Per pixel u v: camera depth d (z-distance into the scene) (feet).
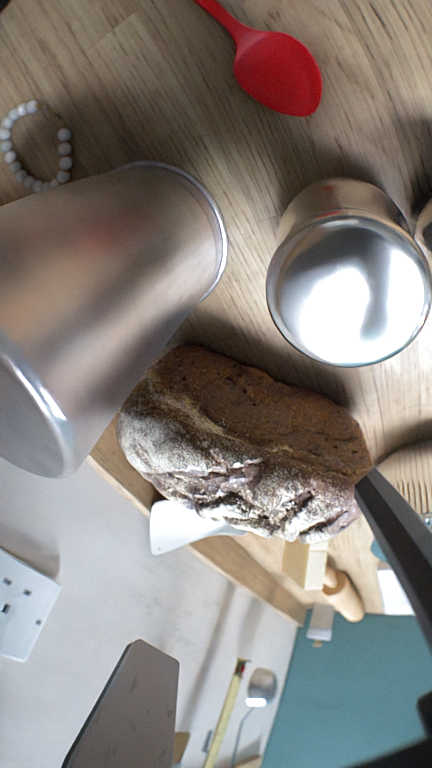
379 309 0.255
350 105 0.324
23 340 0.200
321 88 0.297
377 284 0.241
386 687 1.695
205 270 0.491
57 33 0.289
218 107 0.378
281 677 2.067
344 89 0.309
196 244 0.440
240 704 1.478
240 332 0.683
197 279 0.466
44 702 0.586
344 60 0.276
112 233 0.295
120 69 0.347
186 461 0.500
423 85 0.262
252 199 0.478
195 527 1.203
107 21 0.276
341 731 1.540
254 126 0.389
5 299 0.192
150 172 0.422
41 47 0.309
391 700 1.586
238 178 0.458
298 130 0.376
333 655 2.124
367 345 0.284
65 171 0.494
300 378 0.721
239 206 0.493
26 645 0.601
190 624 1.265
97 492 0.994
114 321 0.288
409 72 0.255
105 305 0.275
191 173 0.470
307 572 1.036
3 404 0.241
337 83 0.305
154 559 1.164
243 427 0.568
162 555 1.208
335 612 2.439
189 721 1.073
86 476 0.967
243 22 0.264
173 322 0.429
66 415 0.240
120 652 0.899
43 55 0.323
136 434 0.534
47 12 0.251
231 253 0.561
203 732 1.128
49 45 0.308
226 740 1.266
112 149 0.462
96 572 0.916
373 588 1.702
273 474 0.498
